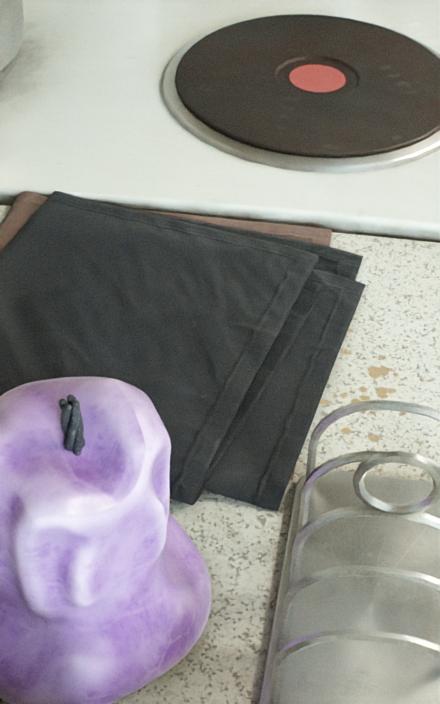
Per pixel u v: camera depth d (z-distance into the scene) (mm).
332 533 454
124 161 643
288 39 735
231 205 613
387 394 516
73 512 333
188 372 514
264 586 441
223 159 644
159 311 544
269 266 568
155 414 357
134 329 535
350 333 545
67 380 365
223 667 414
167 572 405
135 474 345
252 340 529
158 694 406
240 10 783
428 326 549
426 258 587
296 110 669
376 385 520
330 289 562
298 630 421
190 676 411
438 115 667
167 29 761
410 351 536
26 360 520
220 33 740
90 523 337
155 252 576
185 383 509
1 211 616
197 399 502
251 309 545
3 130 669
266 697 400
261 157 639
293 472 479
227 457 481
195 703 403
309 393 510
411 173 636
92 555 346
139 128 668
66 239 584
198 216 610
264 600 436
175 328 535
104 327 536
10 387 507
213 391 505
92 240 583
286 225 604
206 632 425
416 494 469
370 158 638
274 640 418
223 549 454
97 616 379
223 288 556
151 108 685
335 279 568
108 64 726
